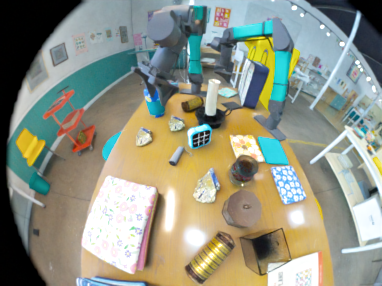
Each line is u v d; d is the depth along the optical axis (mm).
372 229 486
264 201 310
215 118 447
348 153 2036
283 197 311
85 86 1423
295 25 2184
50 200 586
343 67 3055
